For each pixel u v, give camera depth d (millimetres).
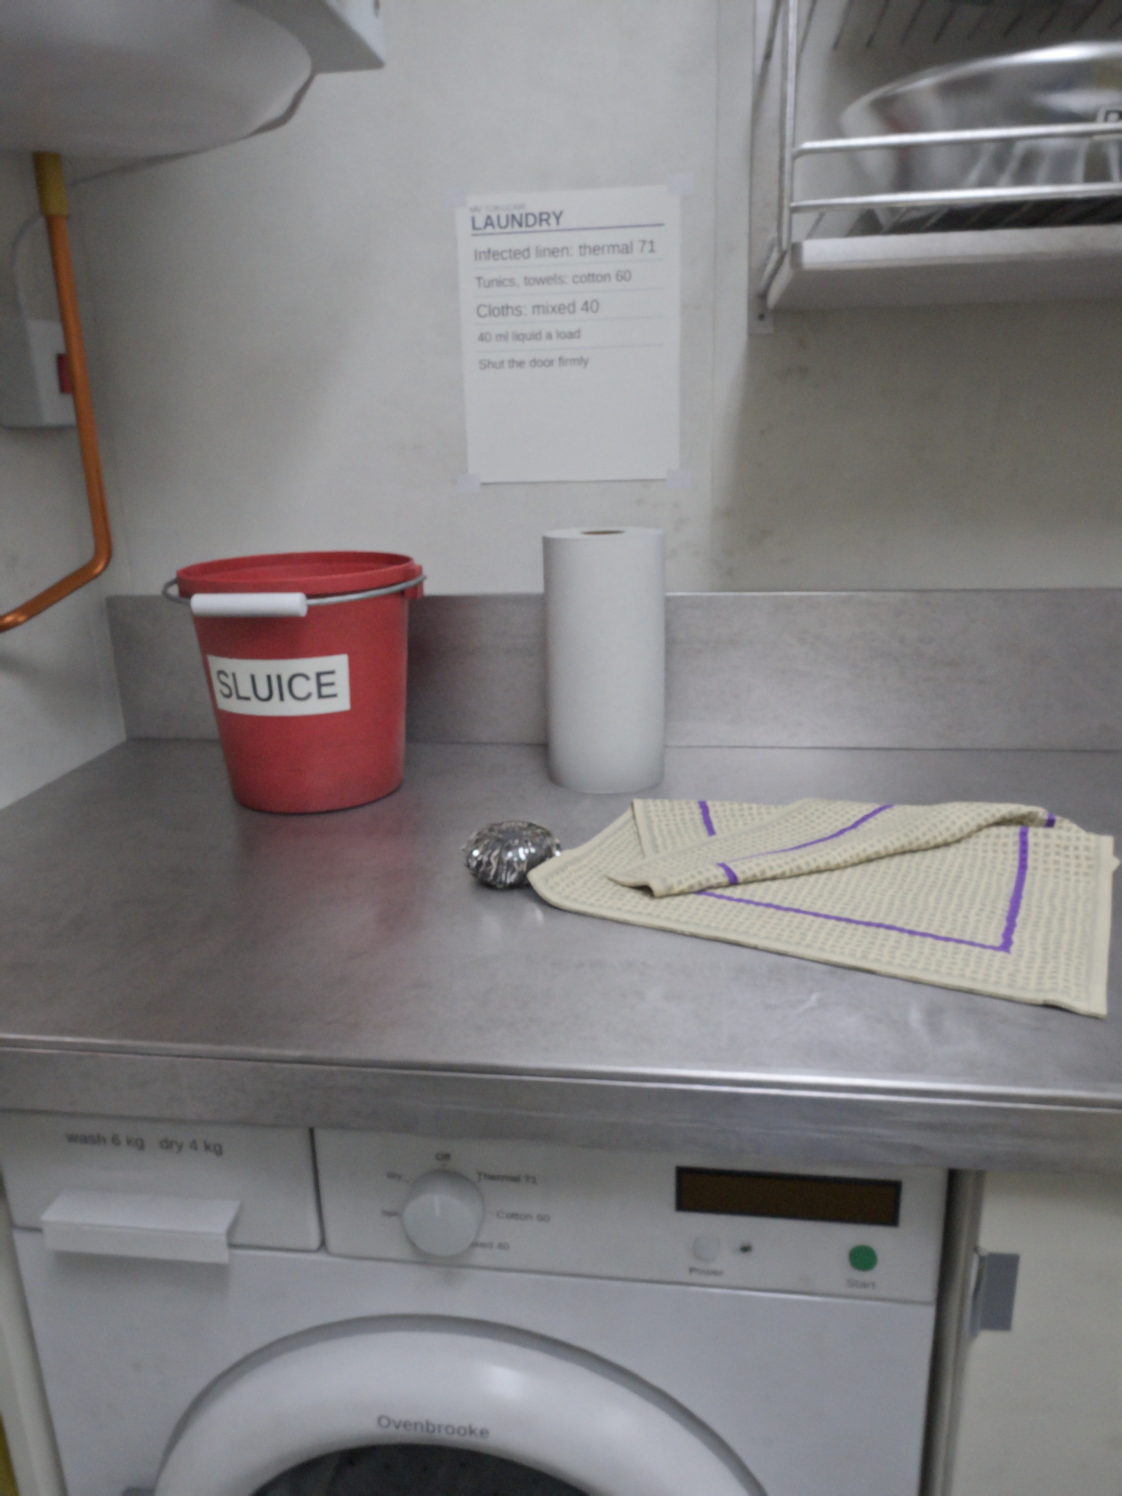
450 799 974
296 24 688
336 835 895
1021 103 693
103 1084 594
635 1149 624
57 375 1007
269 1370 694
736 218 974
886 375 996
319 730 917
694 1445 669
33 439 1045
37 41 617
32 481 1044
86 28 618
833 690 1073
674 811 893
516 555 1091
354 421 1074
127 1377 737
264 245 1036
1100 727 1049
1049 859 776
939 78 708
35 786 1055
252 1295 701
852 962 655
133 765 1101
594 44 949
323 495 1100
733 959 671
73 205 1050
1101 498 1001
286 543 1120
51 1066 596
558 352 1027
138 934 728
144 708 1182
